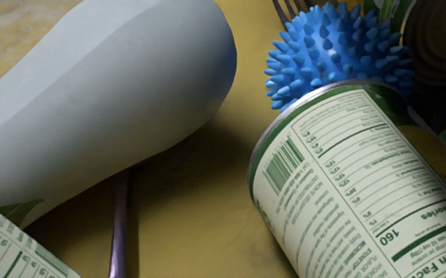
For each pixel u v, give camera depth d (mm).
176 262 351
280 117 325
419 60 430
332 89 324
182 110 355
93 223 366
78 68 336
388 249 273
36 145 326
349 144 304
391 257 271
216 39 363
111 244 336
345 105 317
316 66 370
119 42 341
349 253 283
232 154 404
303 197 305
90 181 349
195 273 347
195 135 413
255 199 339
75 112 332
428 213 276
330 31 375
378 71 371
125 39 342
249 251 358
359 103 318
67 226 364
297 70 376
